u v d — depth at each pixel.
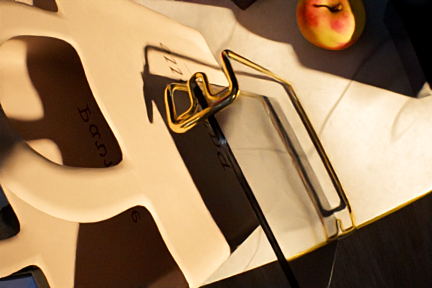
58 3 0.167
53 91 0.267
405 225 0.986
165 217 0.160
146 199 0.154
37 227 0.196
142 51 0.226
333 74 0.328
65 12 0.169
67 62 0.296
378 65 0.311
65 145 0.253
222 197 0.220
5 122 0.104
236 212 0.224
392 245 1.004
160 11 0.386
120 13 0.227
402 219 0.989
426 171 0.301
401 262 0.994
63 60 0.290
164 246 0.294
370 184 0.322
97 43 0.183
